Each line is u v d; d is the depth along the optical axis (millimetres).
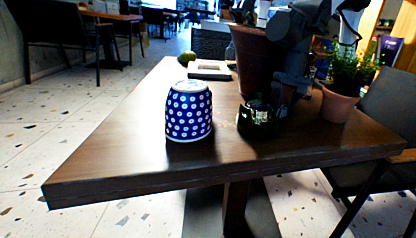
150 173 243
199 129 313
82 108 1491
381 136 443
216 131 352
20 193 824
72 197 221
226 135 345
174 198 921
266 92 527
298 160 332
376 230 940
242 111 339
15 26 1589
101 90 1818
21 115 1296
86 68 2268
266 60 463
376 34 2587
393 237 921
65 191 214
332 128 440
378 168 538
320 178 1210
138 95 433
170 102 291
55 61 2025
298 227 889
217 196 949
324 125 447
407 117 867
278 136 371
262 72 481
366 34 1127
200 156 284
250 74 488
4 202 781
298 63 374
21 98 1480
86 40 1741
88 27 2540
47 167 962
